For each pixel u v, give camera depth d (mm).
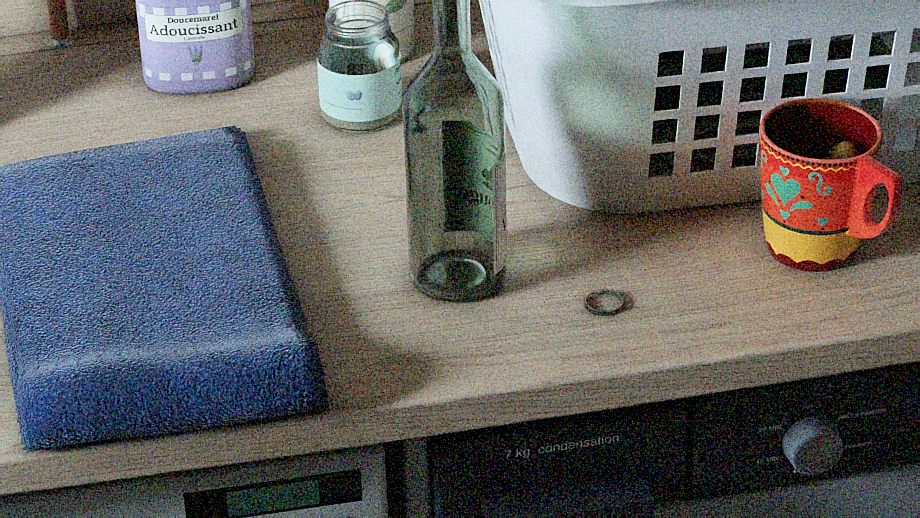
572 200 1798
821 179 1662
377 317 1686
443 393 1607
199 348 1602
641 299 1697
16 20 2059
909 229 1768
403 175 1849
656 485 1751
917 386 1751
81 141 1907
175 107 1950
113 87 1982
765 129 1705
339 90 1883
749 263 1734
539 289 1711
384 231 1782
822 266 1718
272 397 1563
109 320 1653
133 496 1651
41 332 1649
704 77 1702
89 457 1567
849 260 1728
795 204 1683
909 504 1831
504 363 1635
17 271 1718
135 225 1759
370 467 1681
